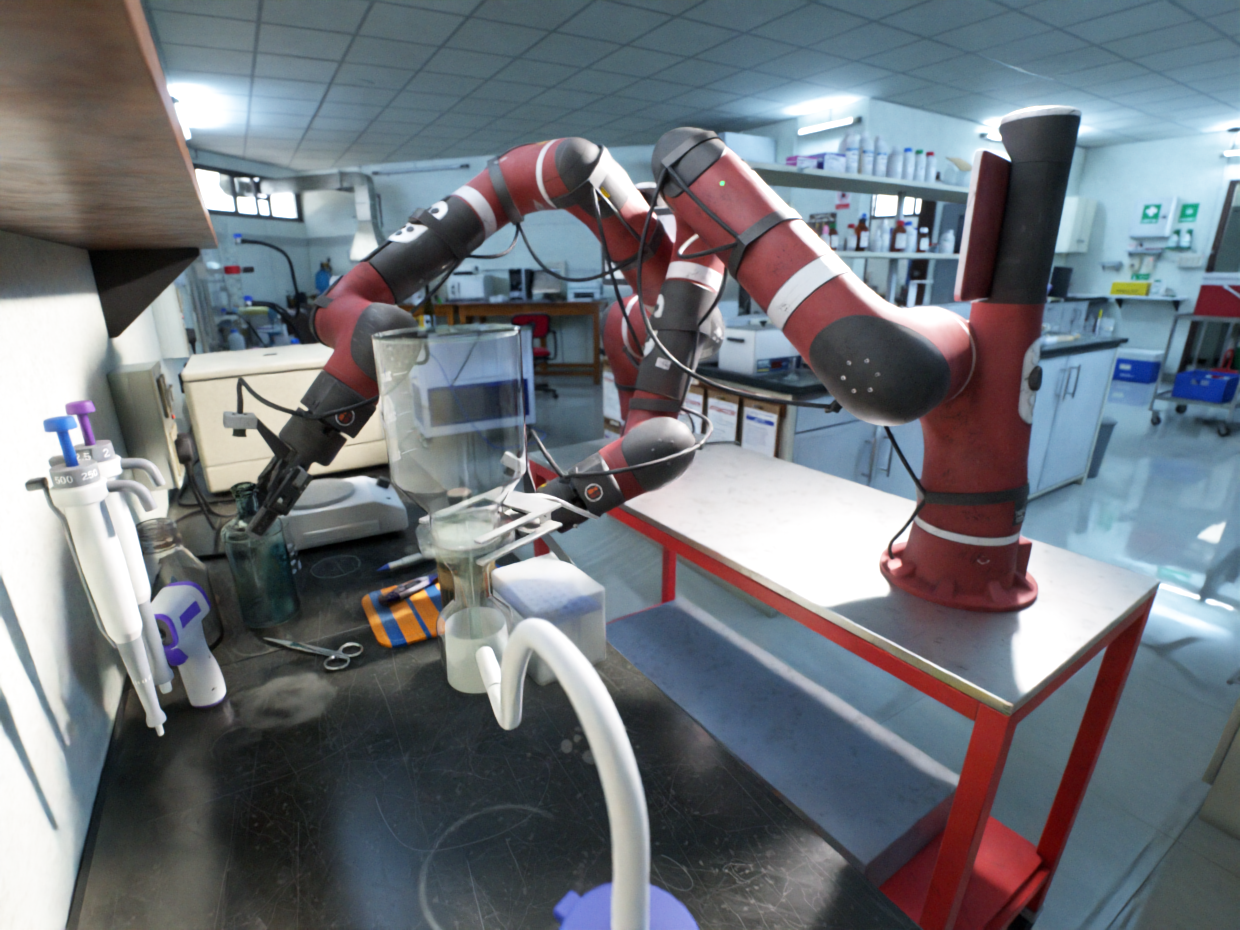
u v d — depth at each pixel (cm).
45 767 43.9
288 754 56.9
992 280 71.8
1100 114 511.9
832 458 210.8
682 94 461.7
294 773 54.6
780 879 44.1
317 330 83.9
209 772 54.6
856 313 66.5
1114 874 119.7
